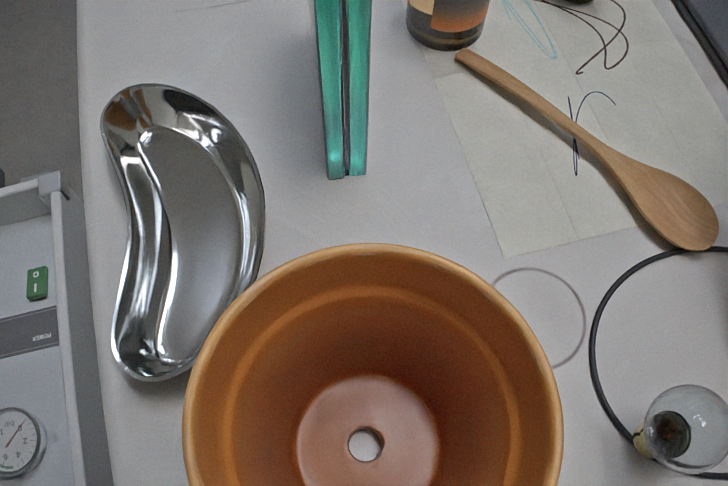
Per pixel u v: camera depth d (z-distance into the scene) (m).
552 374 0.223
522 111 0.426
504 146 0.414
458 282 0.244
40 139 1.282
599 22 0.461
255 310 0.246
